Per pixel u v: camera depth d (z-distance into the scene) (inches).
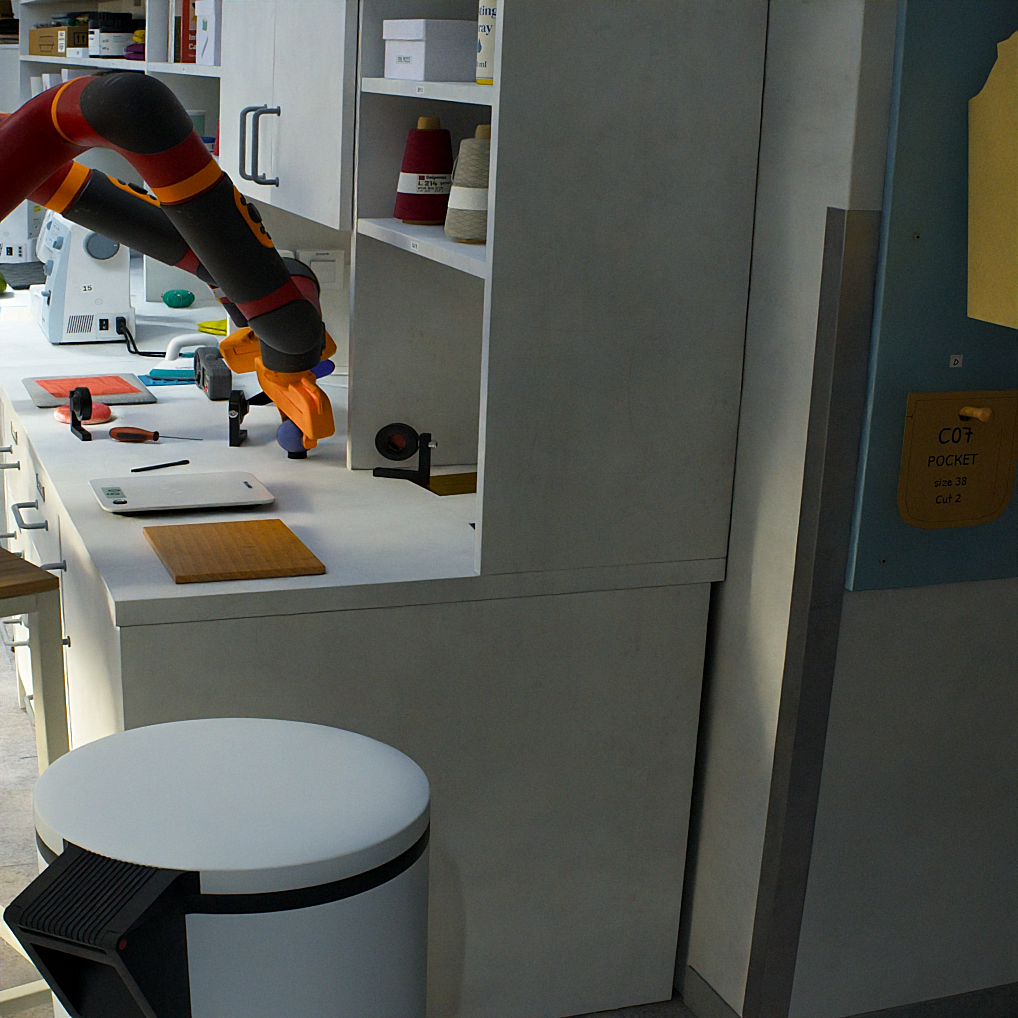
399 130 95.92
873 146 73.43
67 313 138.05
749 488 84.33
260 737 66.45
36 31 243.81
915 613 82.12
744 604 85.75
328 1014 59.66
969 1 71.93
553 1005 92.50
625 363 81.58
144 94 82.53
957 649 83.70
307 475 100.09
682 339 82.17
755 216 81.40
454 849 87.10
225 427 111.52
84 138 85.80
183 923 56.99
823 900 86.09
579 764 87.92
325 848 58.01
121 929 53.86
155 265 161.93
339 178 96.36
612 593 85.33
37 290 147.34
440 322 100.45
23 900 55.26
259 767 63.52
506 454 81.06
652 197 79.32
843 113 73.46
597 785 88.70
